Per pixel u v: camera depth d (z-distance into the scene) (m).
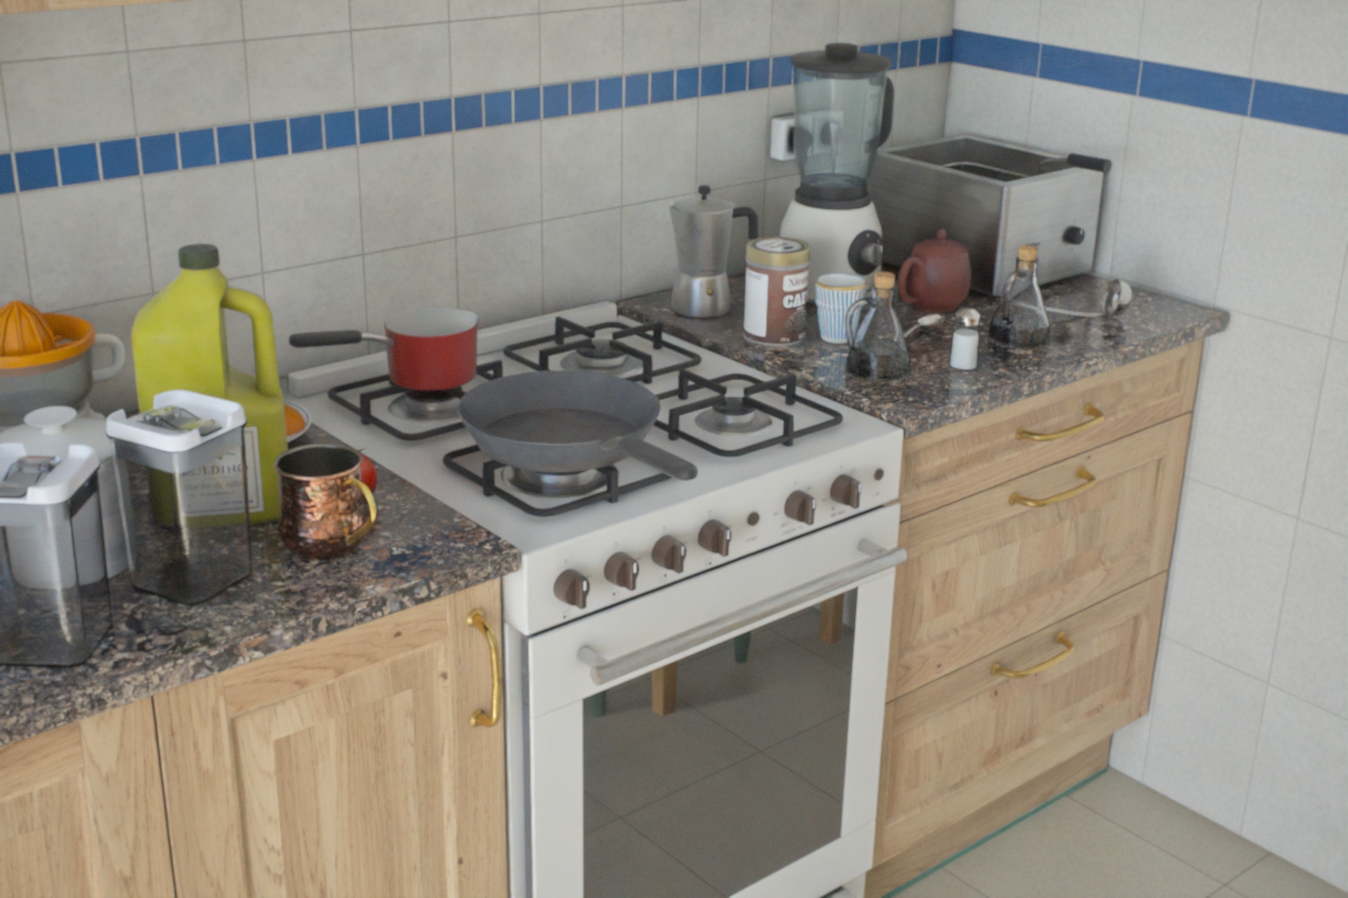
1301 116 2.416
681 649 1.872
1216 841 2.791
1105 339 2.436
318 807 1.734
